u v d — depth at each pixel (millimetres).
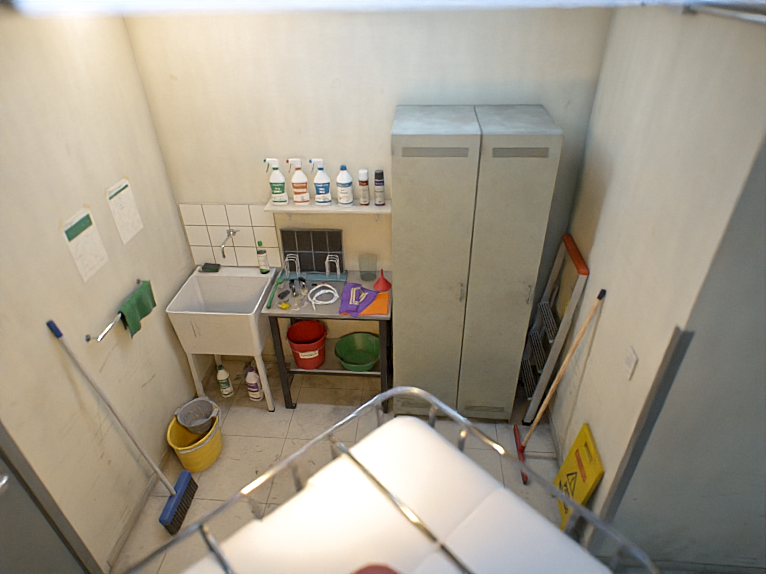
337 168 2814
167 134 2788
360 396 3406
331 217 2994
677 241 1650
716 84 1453
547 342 3262
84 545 2251
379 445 1679
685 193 1608
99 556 2383
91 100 2240
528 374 3205
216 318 2843
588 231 2524
